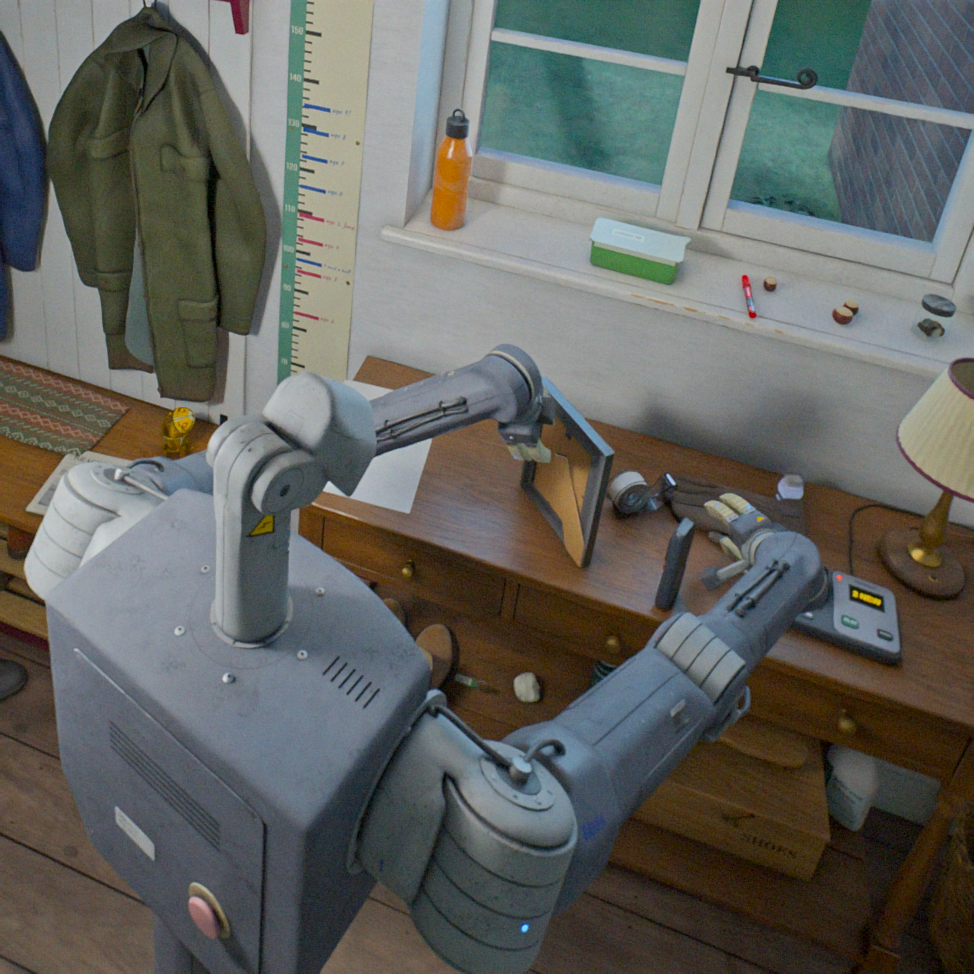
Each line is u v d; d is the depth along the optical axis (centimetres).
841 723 141.7
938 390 148.1
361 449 74.7
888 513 171.2
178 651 74.4
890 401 168.5
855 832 179.1
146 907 171.3
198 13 184.1
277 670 73.7
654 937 174.3
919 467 147.6
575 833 70.5
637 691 92.5
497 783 70.3
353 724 70.3
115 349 213.8
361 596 80.5
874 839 193.6
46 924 167.6
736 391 177.5
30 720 200.1
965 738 138.5
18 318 231.6
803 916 165.4
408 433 130.3
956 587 155.0
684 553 144.1
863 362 167.5
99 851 86.6
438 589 161.9
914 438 149.9
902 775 194.7
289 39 181.0
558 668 204.7
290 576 81.7
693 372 179.0
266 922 70.6
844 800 178.3
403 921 173.0
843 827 179.7
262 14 181.3
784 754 172.7
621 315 179.6
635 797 83.2
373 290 196.0
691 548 159.7
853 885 170.7
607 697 90.5
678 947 173.2
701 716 96.7
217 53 186.0
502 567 152.7
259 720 69.9
